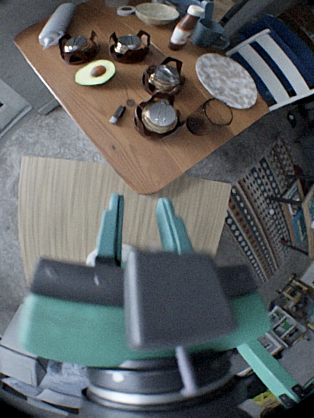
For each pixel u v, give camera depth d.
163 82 0.283
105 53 0.291
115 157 0.342
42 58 0.255
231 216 1.272
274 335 1.417
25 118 0.866
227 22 0.815
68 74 0.285
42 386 0.573
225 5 0.907
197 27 0.249
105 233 0.099
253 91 0.363
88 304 0.051
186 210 0.437
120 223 0.111
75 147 0.983
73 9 0.187
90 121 0.319
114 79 0.311
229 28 0.823
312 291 1.465
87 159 1.011
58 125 0.933
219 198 0.451
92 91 0.307
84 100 0.308
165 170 0.366
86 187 0.380
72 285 0.055
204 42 0.297
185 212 0.437
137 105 0.332
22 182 0.344
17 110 0.796
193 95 0.351
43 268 0.056
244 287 0.068
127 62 0.297
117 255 0.088
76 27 0.248
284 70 0.427
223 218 0.464
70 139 0.967
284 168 1.342
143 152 0.352
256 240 1.379
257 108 0.391
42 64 0.261
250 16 0.536
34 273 0.053
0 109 0.652
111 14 0.255
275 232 1.430
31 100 0.667
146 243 0.429
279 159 1.313
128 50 0.249
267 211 1.357
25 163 0.339
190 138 0.366
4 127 0.830
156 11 0.256
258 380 0.750
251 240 1.363
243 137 1.202
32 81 0.534
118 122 0.331
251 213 1.314
